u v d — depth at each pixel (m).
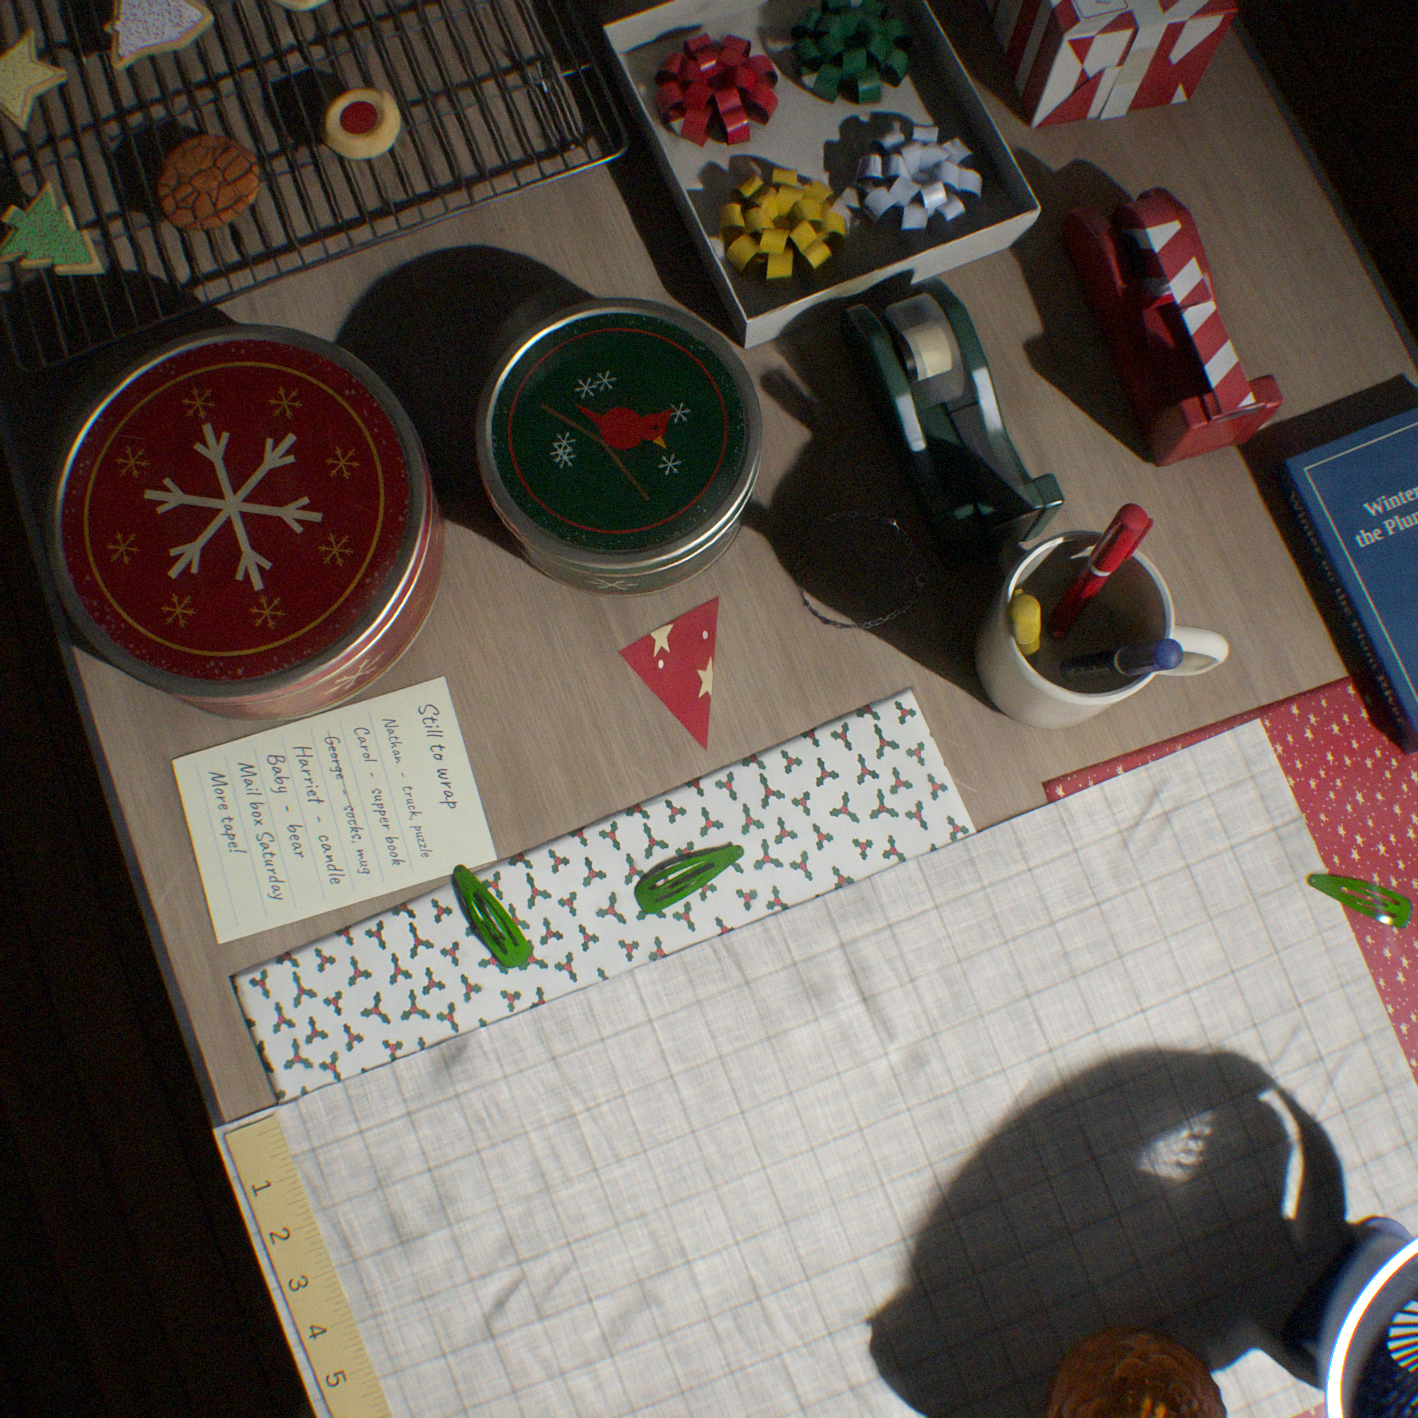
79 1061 1.481
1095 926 0.776
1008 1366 0.734
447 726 0.795
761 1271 0.743
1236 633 0.807
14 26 0.878
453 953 0.774
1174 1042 0.765
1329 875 0.782
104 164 0.859
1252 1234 0.746
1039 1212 0.749
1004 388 0.833
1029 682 0.715
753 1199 0.750
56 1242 1.447
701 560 0.790
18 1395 1.418
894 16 0.874
